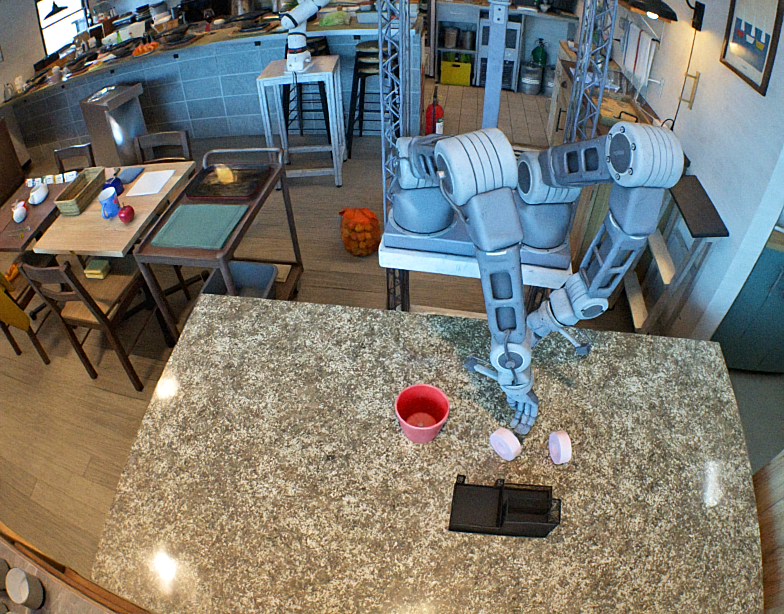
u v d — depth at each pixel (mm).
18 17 2813
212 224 1622
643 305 1905
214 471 918
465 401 1041
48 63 3519
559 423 995
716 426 955
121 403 1915
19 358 2068
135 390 1969
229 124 3589
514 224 632
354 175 3126
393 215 1069
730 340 1763
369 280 2435
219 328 1185
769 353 1773
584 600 722
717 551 740
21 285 1837
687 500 838
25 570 668
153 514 836
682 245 1704
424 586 766
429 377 1085
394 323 1194
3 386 1927
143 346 2146
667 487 866
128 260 1914
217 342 1154
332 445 969
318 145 3168
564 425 991
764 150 1072
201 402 1033
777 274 1426
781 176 1035
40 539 1391
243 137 3635
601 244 749
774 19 805
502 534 830
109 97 2724
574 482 898
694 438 941
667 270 1666
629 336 1157
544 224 973
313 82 3234
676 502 839
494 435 924
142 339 2177
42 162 3920
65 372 2019
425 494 895
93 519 1513
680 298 1694
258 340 1159
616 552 782
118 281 1820
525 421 932
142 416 1876
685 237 1746
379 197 2939
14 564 669
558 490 888
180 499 867
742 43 1053
